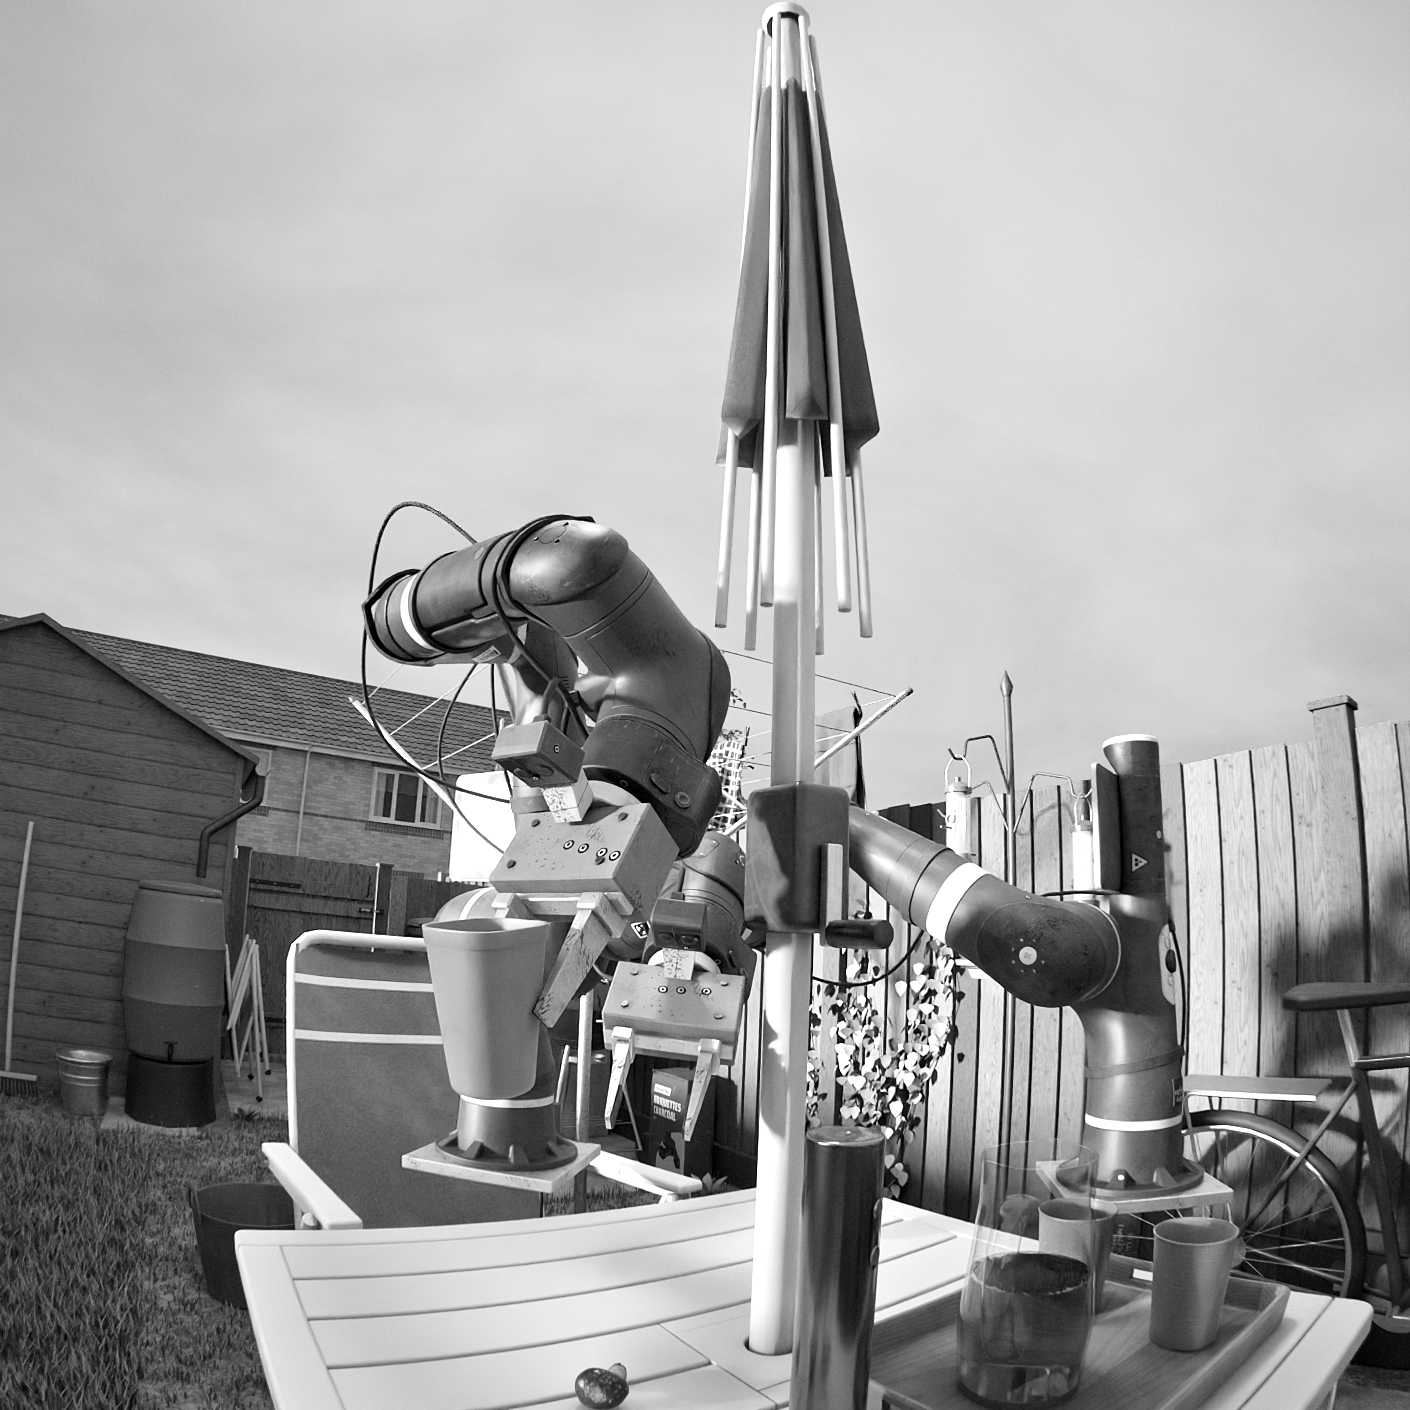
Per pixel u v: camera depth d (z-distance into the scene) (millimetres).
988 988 2474
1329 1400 1032
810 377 726
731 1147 3356
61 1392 996
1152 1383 468
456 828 1290
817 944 3158
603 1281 735
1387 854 1557
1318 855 1704
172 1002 3149
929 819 2793
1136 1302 617
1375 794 1607
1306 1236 1486
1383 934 1532
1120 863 1067
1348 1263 1186
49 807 3385
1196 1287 517
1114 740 1108
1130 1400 450
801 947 677
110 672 3667
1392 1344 1201
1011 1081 2030
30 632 3435
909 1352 574
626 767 577
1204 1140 1786
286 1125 3463
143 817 3663
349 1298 617
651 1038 659
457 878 1265
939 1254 814
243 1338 1490
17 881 3228
